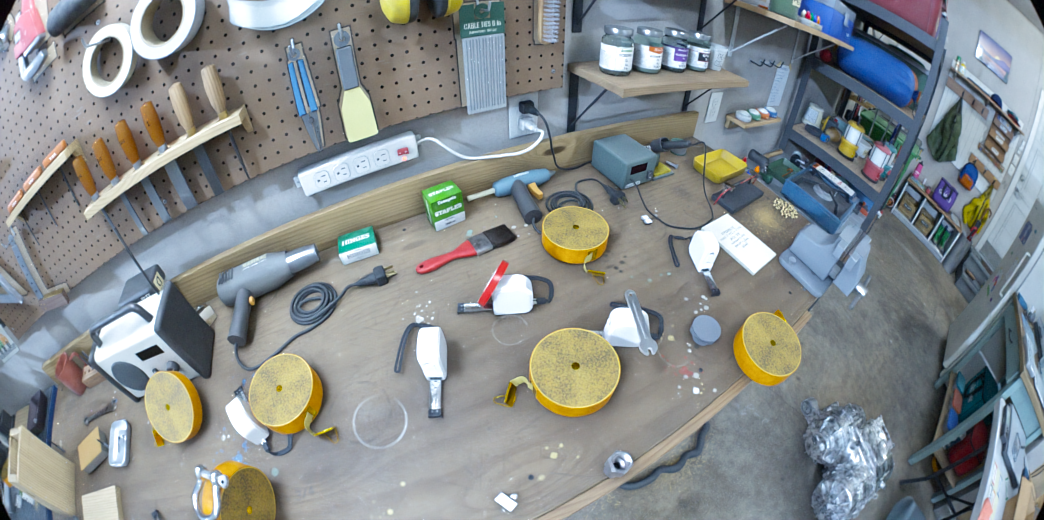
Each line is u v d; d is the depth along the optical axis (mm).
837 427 958
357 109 508
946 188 1650
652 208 756
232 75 374
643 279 618
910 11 525
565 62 710
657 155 825
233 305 572
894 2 574
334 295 588
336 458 401
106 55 193
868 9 673
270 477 365
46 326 287
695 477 1135
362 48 467
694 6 730
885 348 1403
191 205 425
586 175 839
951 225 1812
